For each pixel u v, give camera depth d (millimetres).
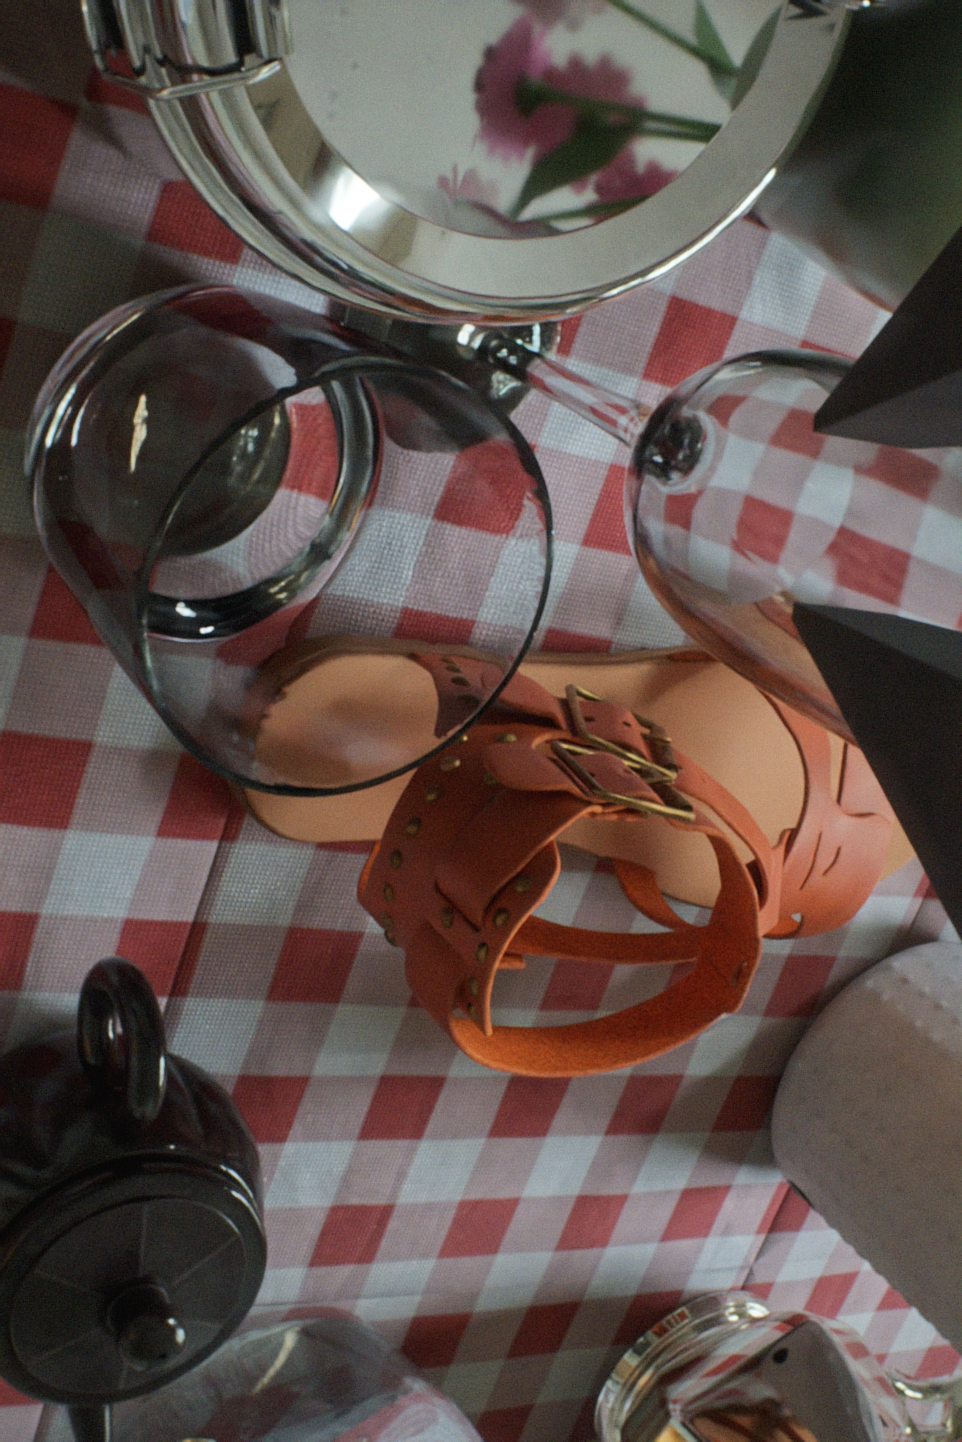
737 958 426
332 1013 505
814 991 608
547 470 463
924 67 379
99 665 423
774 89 343
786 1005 603
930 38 380
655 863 533
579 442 465
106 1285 414
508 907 371
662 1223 621
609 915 543
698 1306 648
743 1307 657
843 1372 609
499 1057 401
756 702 526
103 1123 417
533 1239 590
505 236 331
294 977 492
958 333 129
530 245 333
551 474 464
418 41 306
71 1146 412
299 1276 544
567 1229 597
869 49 392
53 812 433
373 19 300
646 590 497
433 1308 581
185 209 386
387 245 315
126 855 449
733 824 440
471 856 381
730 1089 608
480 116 318
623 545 486
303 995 497
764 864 450
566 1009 551
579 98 326
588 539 479
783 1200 651
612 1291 624
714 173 345
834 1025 595
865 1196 571
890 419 149
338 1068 515
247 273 400
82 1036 430
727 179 345
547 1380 628
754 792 541
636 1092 584
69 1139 413
